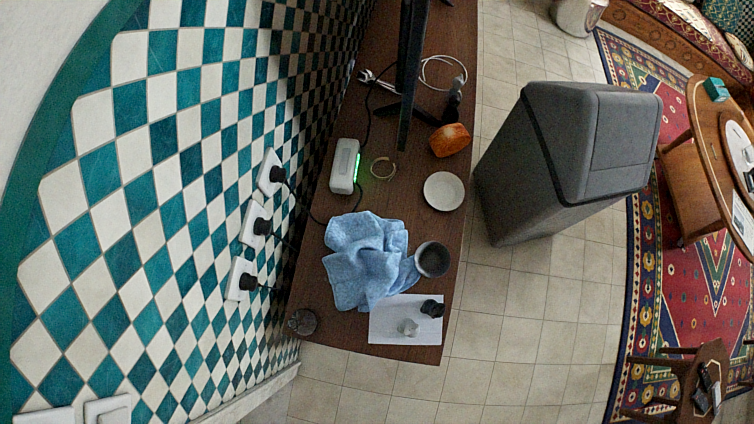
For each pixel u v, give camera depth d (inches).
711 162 34.40
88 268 8.35
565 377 45.78
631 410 39.57
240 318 24.07
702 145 35.32
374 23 41.47
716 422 36.62
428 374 46.92
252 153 21.80
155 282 12.87
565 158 28.12
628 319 48.10
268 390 32.10
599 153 25.79
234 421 22.43
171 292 14.32
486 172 49.80
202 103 14.37
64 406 5.97
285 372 37.97
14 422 3.35
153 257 12.60
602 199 29.70
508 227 44.59
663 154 53.81
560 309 49.57
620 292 50.01
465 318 49.56
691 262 50.92
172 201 13.64
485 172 50.22
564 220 39.25
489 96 61.95
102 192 8.84
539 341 48.04
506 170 42.43
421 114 34.59
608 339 47.40
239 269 22.01
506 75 63.87
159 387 12.88
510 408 44.64
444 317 30.28
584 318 48.89
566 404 44.15
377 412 45.00
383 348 29.41
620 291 50.07
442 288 31.12
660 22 62.50
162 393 13.10
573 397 44.46
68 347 6.95
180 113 12.79
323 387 46.19
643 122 24.51
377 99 37.35
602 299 49.78
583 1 57.81
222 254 19.89
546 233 48.54
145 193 11.49
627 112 23.77
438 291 31.03
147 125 10.71
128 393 10.02
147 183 11.52
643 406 41.96
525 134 35.29
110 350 9.39
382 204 33.58
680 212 49.67
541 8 72.74
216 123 16.23
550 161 30.78
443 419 44.49
